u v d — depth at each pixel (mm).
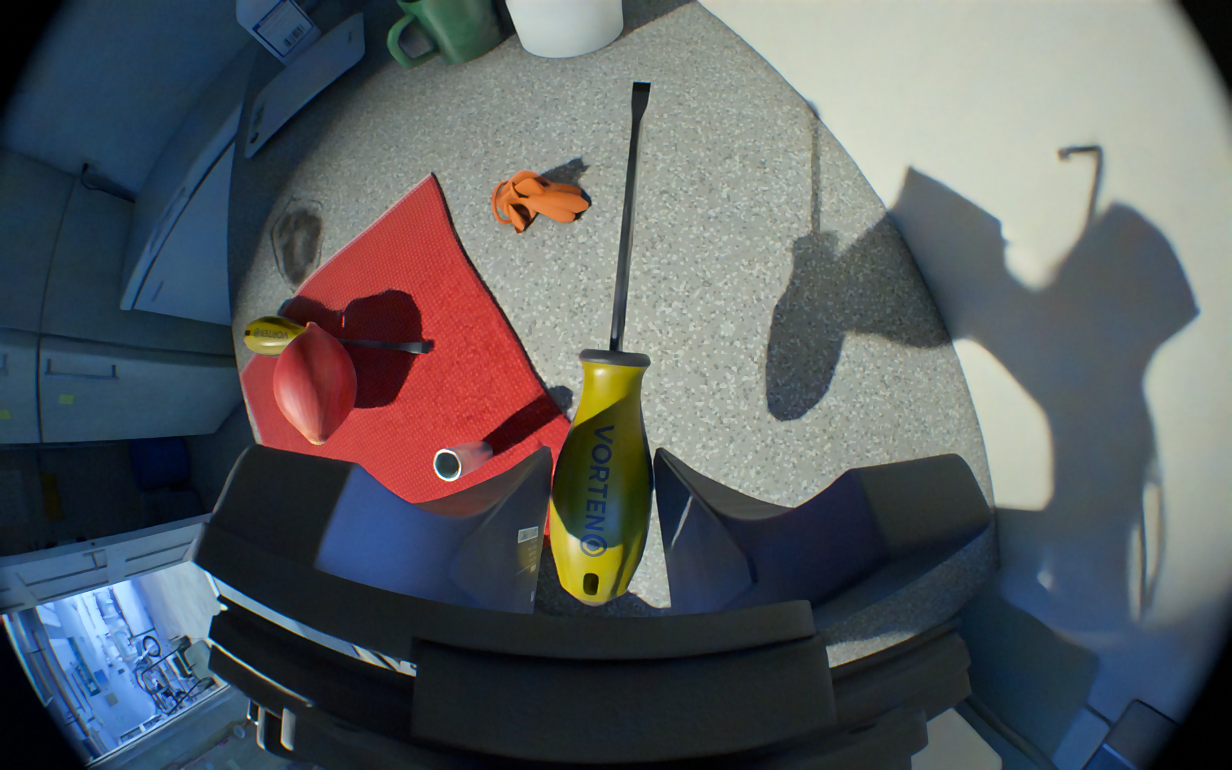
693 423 248
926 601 224
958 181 163
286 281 279
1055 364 134
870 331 243
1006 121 100
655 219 257
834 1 149
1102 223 67
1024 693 134
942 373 237
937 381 237
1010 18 51
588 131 265
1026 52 58
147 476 917
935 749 111
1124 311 67
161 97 328
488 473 254
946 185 175
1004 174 123
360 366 265
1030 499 176
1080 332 106
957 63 106
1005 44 67
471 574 57
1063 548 131
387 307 266
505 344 257
